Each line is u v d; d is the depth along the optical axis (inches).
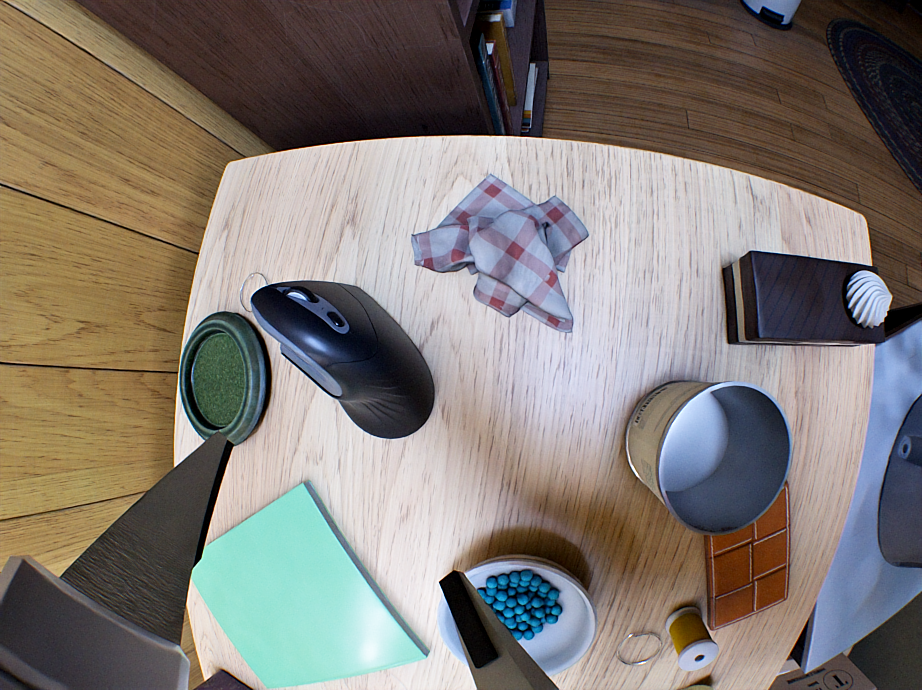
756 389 5.32
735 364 7.98
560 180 9.31
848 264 5.88
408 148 10.40
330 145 11.11
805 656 8.85
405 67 9.75
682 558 7.87
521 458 9.06
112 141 7.80
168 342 12.50
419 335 9.87
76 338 8.21
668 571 7.92
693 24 35.13
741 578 7.07
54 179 6.09
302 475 10.42
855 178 28.83
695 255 8.39
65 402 7.85
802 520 7.04
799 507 7.12
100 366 9.33
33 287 6.27
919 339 8.59
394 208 10.32
